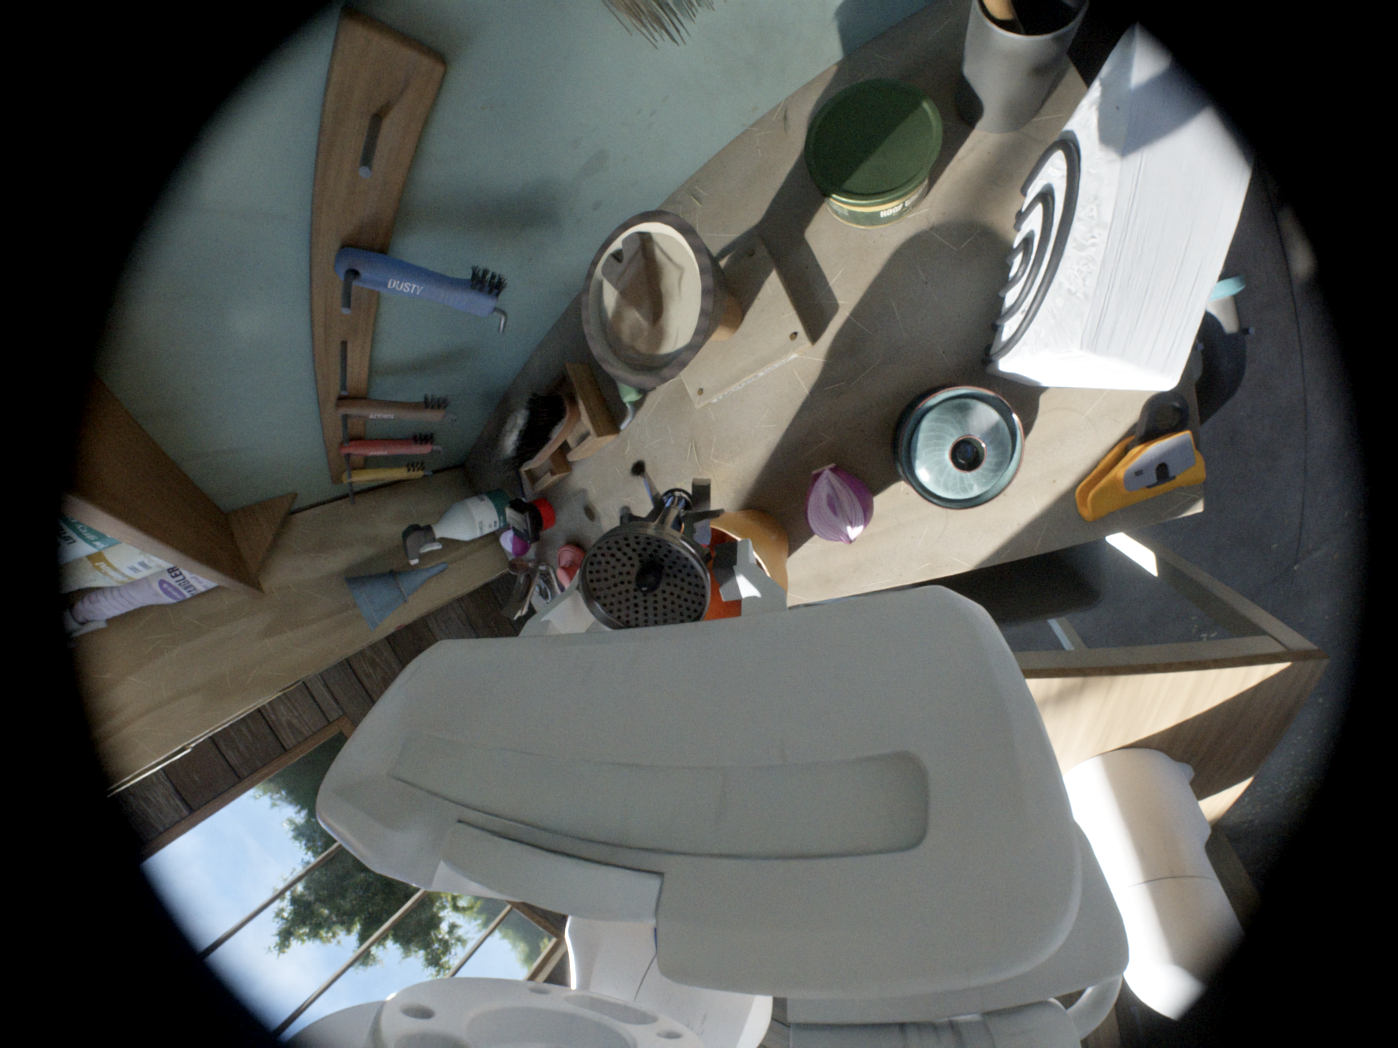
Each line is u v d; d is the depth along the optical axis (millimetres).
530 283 327
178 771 404
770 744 55
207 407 162
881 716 53
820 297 272
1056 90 106
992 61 92
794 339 283
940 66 134
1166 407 158
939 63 133
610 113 170
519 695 78
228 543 262
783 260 271
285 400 235
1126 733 218
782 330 286
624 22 106
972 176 169
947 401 211
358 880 6180
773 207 252
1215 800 165
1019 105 113
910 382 265
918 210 201
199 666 260
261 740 659
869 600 75
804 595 405
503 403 563
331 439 328
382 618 500
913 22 122
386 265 172
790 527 381
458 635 1448
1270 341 320
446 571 695
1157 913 104
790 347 289
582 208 257
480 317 334
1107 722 228
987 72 101
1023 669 276
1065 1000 514
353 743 66
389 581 516
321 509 487
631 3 91
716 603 374
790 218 251
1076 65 144
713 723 61
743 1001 177
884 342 262
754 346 304
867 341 269
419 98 94
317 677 893
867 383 284
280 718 738
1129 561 730
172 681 220
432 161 142
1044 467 231
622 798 54
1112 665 226
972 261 200
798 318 275
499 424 593
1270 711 124
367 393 323
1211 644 176
